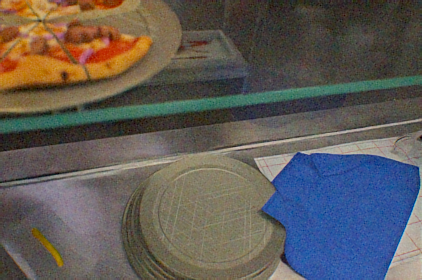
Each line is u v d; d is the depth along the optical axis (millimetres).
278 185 808
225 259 620
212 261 615
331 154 894
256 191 736
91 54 341
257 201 717
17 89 301
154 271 606
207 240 643
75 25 362
